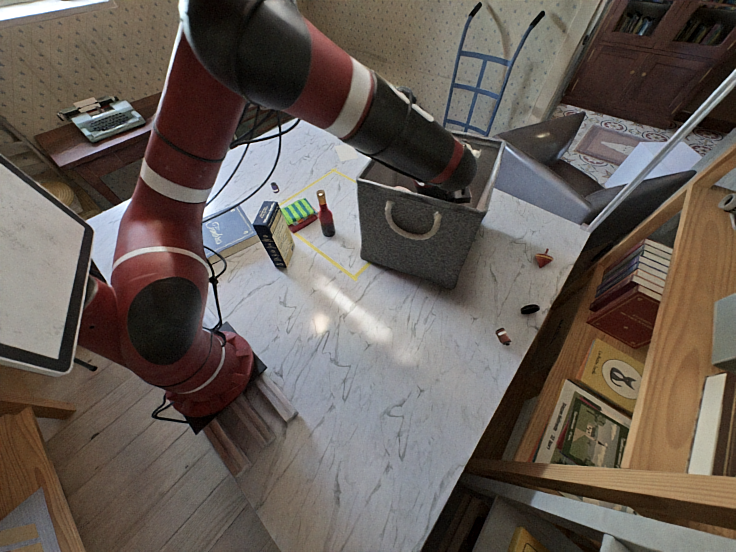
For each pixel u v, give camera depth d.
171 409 1.358
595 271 1.143
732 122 2.689
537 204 1.335
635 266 0.909
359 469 0.584
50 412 1.266
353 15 2.202
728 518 0.293
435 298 0.828
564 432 0.782
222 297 0.846
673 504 0.343
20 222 0.308
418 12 1.887
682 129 0.666
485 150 0.786
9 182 0.315
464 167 0.469
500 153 0.710
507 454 1.082
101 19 1.529
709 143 2.654
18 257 0.290
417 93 2.275
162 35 1.750
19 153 1.552
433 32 1.906
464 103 2.079
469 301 0.819
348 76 0.294
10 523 0.955
